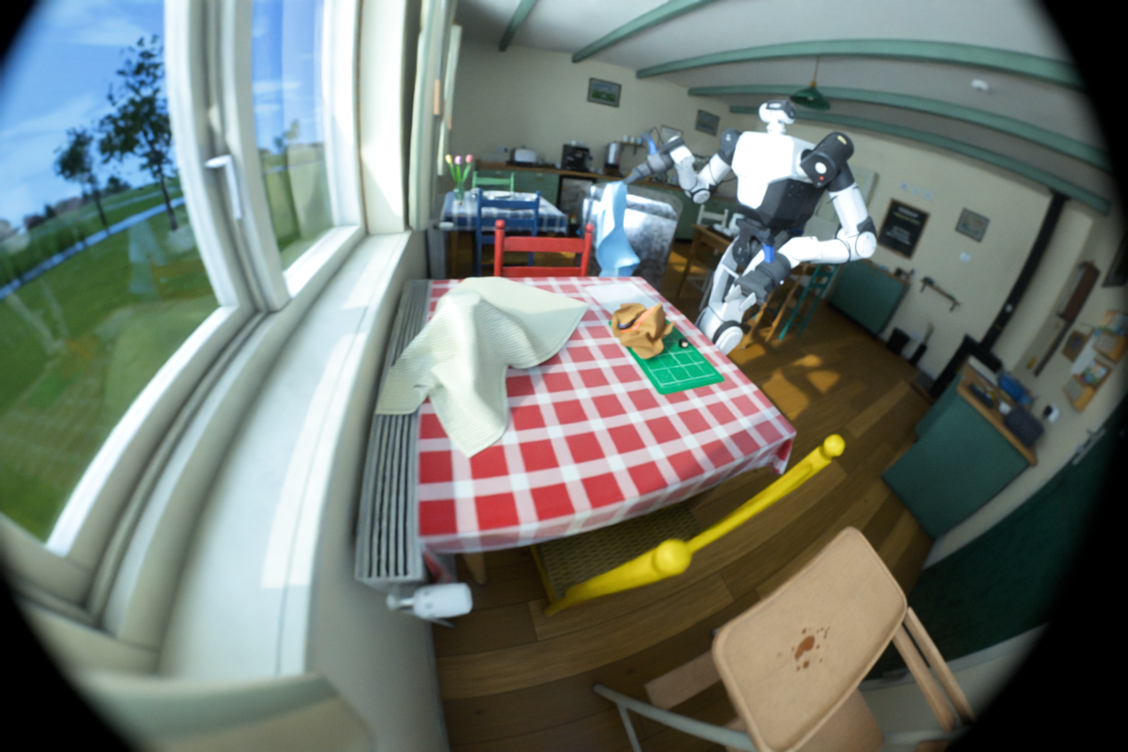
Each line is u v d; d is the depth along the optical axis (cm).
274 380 40.9
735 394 64.5
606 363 71.2
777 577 77.0
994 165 82.4
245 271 41.0
